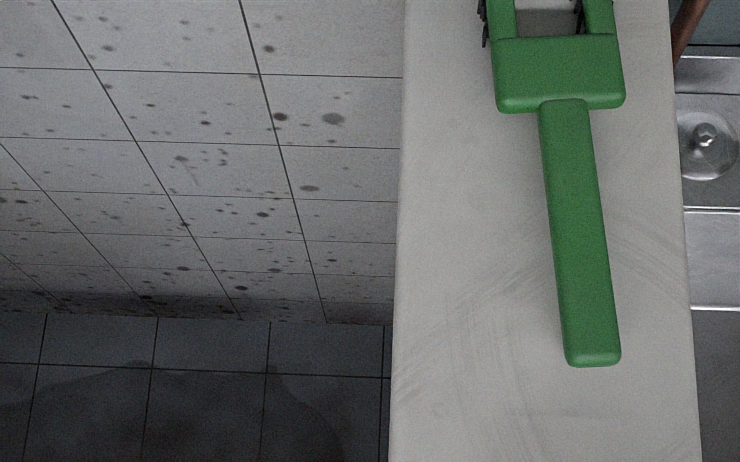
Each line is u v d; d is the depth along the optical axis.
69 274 1.479
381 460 1.609
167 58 0.838
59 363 1.684
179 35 0.801
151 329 1.700
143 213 1.209
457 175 0.546
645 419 0.495
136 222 1.242
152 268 1.429
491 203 0.540
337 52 0.815
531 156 0.549
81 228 1.274
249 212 1.188
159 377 1.670
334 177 1.071
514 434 0.495
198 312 1.662
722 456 0.962
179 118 0.949
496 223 0.535
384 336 1.684
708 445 0.966
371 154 1.009
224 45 0.813
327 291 1.502
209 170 1.069
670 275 0.522
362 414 1.637
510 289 0.522
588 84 0.531
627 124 0.554
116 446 1.630
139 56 0.837
